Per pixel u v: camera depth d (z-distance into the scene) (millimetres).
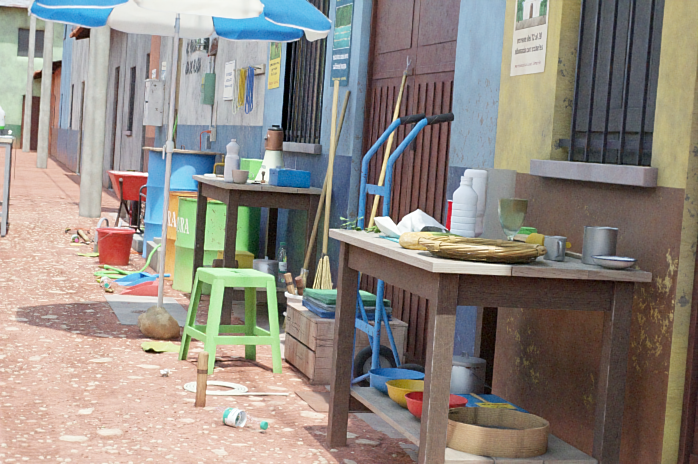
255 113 9343
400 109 6236
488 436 3539
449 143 5538
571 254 3892
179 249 8475
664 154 3606
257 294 7076
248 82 9671
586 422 3986
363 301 5688
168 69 14268
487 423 3831
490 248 3421
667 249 3564
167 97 14211
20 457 3991
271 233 8135
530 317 4437
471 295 3464
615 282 3550
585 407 3999
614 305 3553
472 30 5125
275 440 4444
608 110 4014
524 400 4453
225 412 4597
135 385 5221
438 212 5629
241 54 10003
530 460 3537
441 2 5720
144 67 18009
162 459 4064
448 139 5553
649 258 3658
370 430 4707
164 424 4565
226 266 7003
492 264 3428
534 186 4463
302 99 8017
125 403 4862
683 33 3540
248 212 8427
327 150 7261
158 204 10385
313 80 7775
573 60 4355
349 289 4361
